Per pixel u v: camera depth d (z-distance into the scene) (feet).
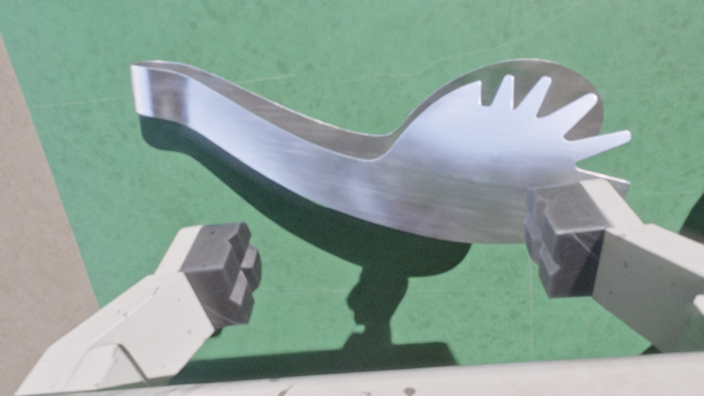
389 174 0.416
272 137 0.449
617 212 0.261
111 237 0.613
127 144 0.557
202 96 0.460
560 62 0.473
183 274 0.286
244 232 0.327
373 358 0.651
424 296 0.602
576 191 0.285
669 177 0.509
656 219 0.529
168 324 0.283
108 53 0.515
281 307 0.631
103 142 0.559
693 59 0.460
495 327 0.610
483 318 0.606
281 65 0.501
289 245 0.591
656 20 0.450
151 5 0.490
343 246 0.584
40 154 3.506
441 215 0.412
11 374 4.480
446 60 0.483
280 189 0.561
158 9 0.491
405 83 0.496
